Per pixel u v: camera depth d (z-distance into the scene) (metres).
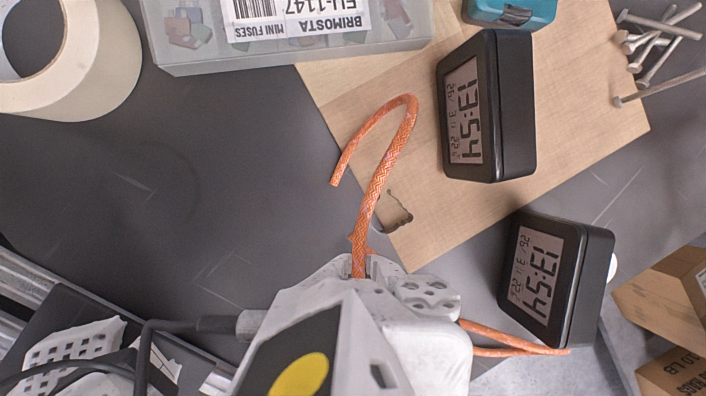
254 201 0.269
